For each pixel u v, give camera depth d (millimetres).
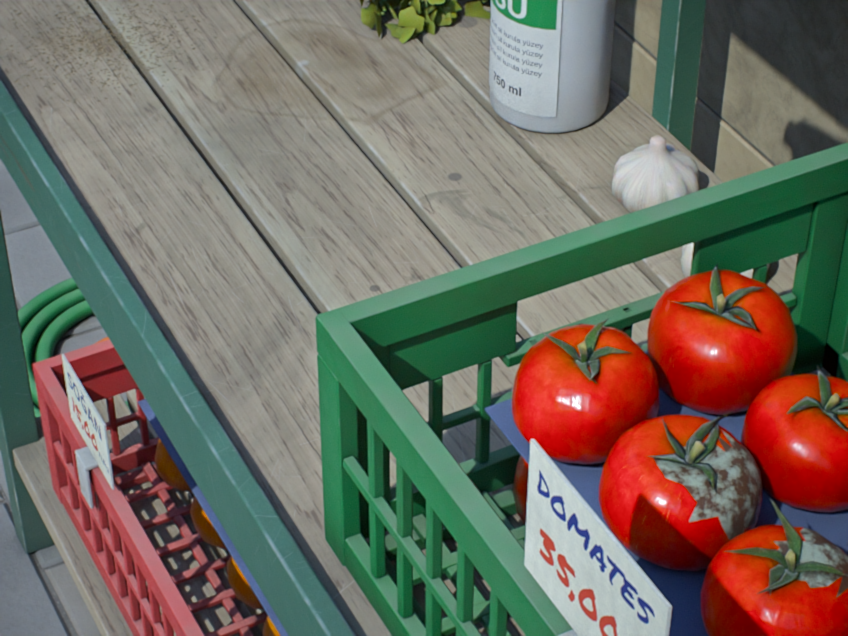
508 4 1188
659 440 838
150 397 1089
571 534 692
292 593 938
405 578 872
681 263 1115
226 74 1289
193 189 1191
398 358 895
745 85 1884
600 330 899
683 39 1814
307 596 922
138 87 1278
